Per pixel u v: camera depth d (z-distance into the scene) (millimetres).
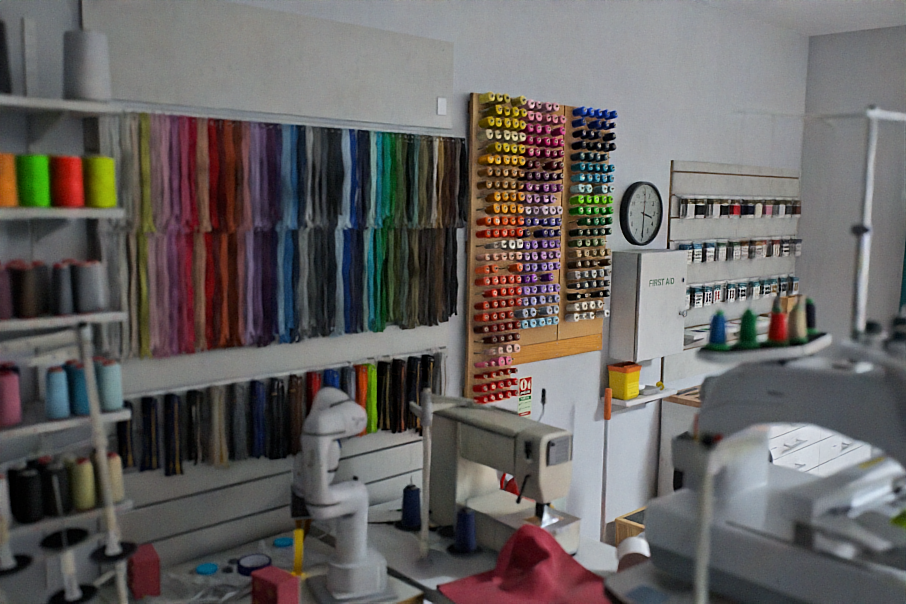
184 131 2298
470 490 2699
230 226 2432
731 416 1916
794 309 1901
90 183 2004
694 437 1934
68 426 2002
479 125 3083
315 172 2609
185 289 2397
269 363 2629
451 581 2347
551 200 3359
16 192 1894
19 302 1919
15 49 2075
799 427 4105
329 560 2307
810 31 4717
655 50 3861
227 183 2405
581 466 3794
